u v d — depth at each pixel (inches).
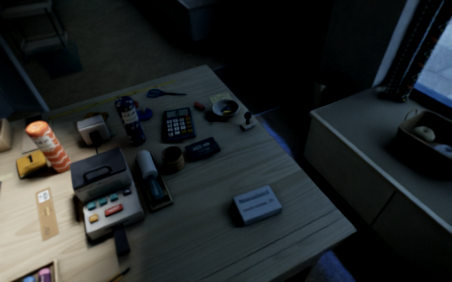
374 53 71.24
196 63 128.50
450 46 127.62
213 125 43.27
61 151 36.45
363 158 58.16
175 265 28.34
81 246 30.30
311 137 73.71
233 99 47.73
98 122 39.76
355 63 77.87
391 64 72.88
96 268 28.52
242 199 32.15
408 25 65.43
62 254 29.78
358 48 75.17
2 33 166.31
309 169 81.44
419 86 70.32
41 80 125.53
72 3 199.74
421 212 49.64
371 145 60.49
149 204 32.97
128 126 37.91
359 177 61.96
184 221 31.85
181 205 33.38
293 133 92.45
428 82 108.92
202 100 47.99
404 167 55.79
